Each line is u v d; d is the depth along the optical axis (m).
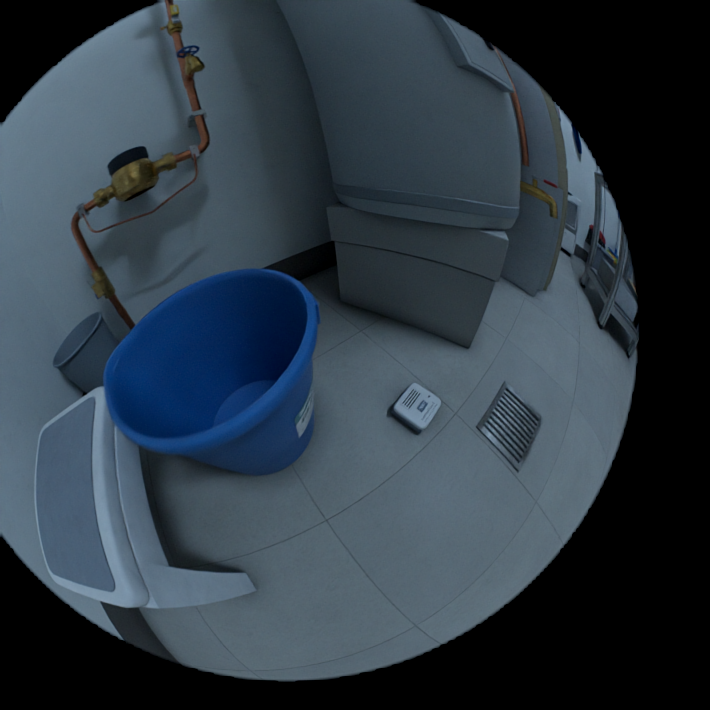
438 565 0.128
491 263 0.267
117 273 0.480
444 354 0.421
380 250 0.443
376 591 0.130
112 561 0.068
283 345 0.390
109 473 0.159
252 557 0.216
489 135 0.128
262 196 0.565
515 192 0.184
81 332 0.451
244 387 0.485
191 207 0.494
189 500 0.305
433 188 0.243
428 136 0.186
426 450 0.292
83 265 0.410
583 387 0.153
